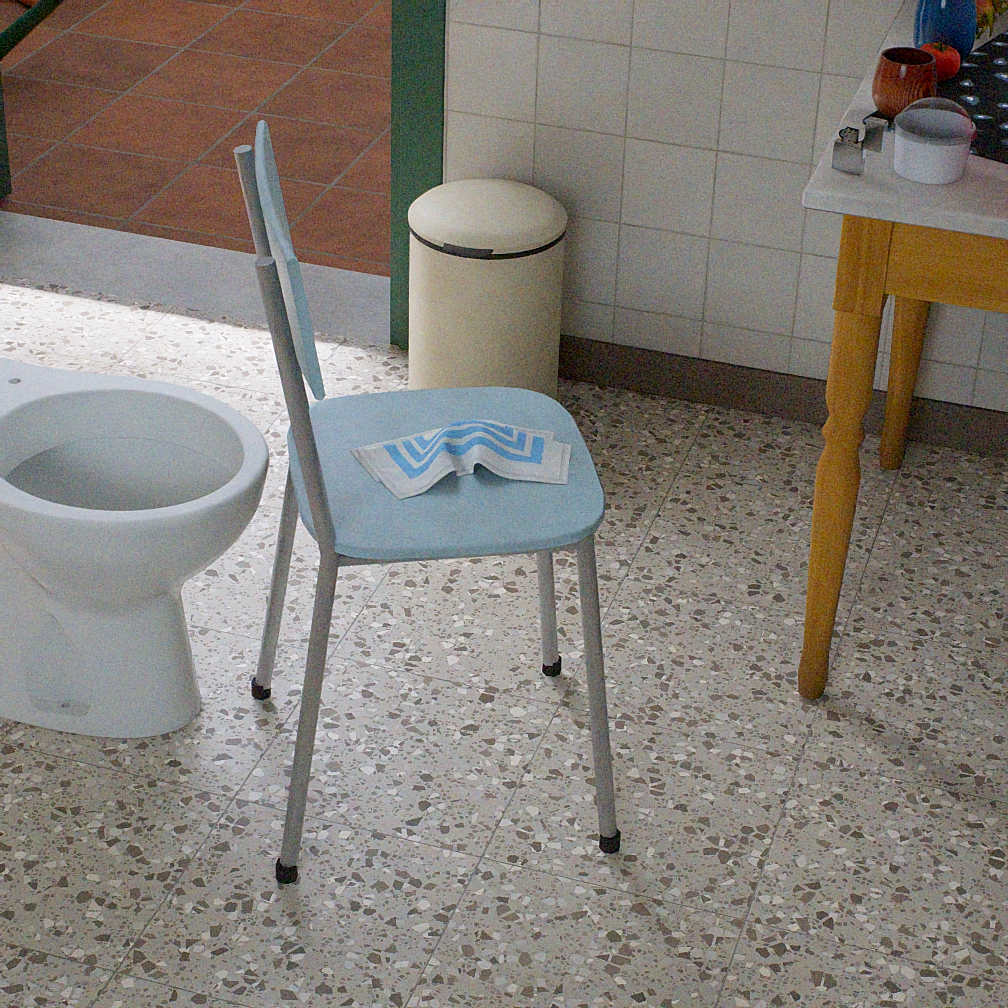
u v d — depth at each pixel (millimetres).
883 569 3292
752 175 3483
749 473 3519
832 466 2813
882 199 2566
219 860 2692
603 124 3519
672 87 3452
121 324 3891
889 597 3229
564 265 3666
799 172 3456
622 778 2851
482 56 3526
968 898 2675
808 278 3541
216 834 2733
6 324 3878
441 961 2554
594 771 2681
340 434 2671
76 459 2921
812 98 3390
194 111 4748
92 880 2654
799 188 3469
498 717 2954
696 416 3673
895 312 3411
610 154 3541
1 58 4849
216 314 3935
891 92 2735
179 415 2877
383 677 3022
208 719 2930
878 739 2938
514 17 3476
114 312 3930
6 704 2906
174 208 4317
